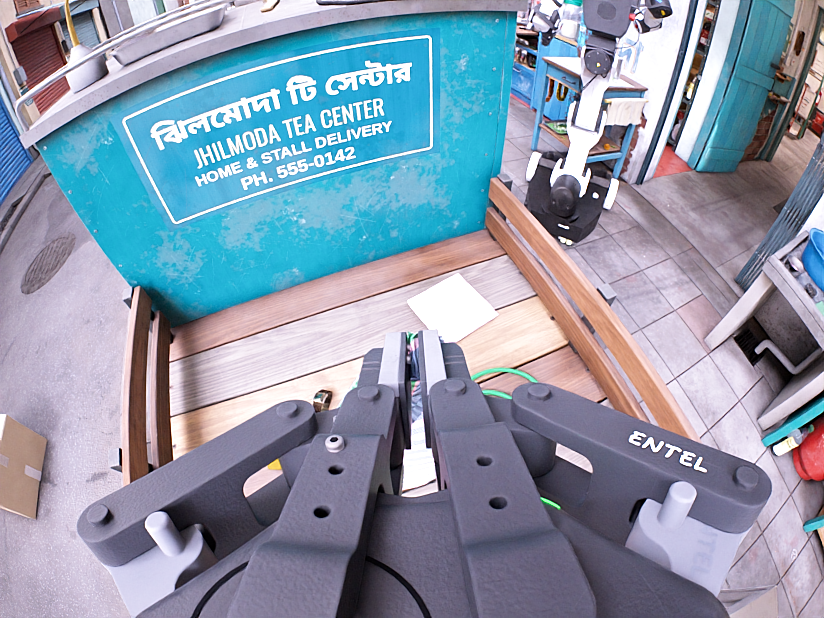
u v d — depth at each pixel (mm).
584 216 1835
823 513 754
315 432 79
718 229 2031
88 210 465
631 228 2034
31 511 992
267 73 448
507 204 711
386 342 116
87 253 2171
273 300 777
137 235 546
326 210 679
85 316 1789
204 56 380
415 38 482
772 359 1394
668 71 1602
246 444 69
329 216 693
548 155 2110
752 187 2416
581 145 1755
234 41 383
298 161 580
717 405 1302
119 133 408
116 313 1790
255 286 752
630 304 1681
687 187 2332
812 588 602
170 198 528
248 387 652
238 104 466
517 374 648
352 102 535
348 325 730
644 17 1174
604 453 59
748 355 1565
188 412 627
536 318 720
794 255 1035
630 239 1967
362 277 805
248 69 432
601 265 1846
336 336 715
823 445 848
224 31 404
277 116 506
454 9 447
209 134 481
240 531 63
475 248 845
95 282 1967
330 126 554
